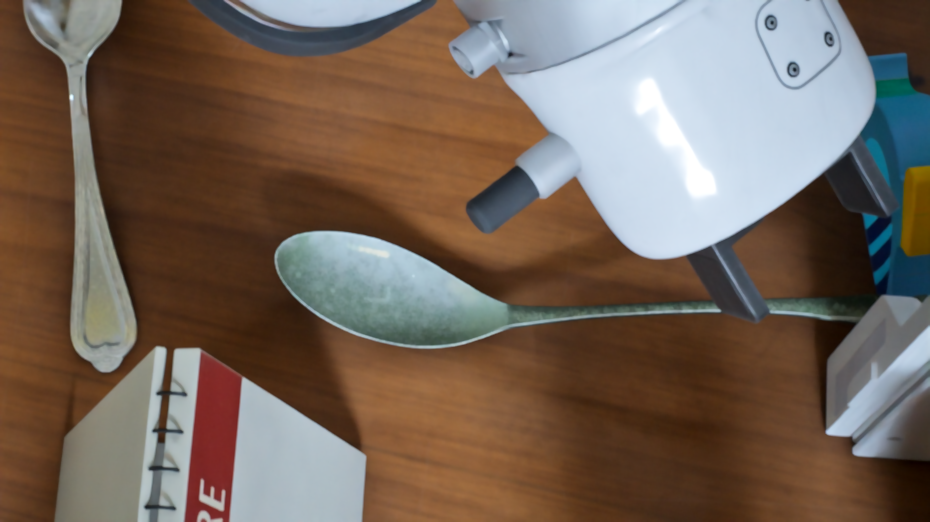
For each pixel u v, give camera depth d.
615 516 0.557
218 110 0.592
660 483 0.561
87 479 0.508
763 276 0.583
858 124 0.429
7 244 0.576
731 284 0.436
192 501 0.446
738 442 0.566
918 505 0.562
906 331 0.480
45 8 0.597
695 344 0.575
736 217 0.420
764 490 0.562
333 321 0.562
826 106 0.420
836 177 0.457
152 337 0.569
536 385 0.569
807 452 0.566
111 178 0.584
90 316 0.567
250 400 0.480
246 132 0.590
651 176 0.416
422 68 0.600
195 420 0.449
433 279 0.573
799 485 0.563
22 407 0.560
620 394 0.569
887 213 0.446
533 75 0.410
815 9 0.421
